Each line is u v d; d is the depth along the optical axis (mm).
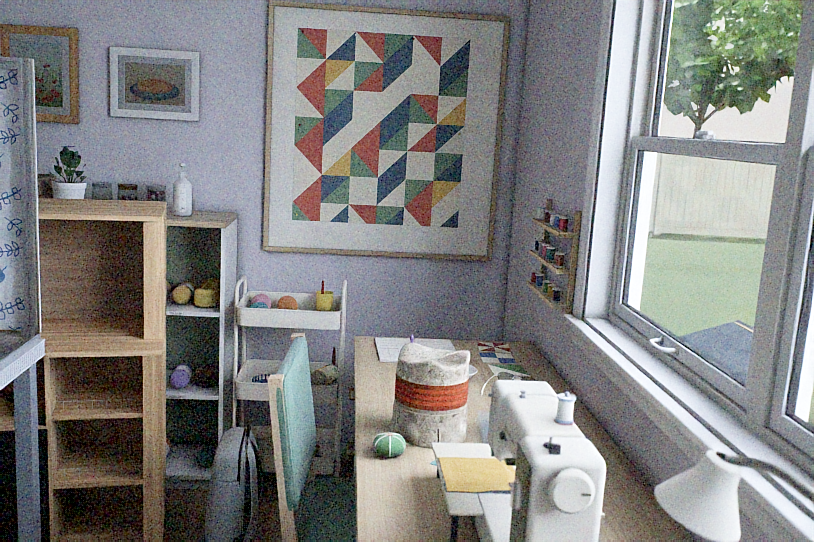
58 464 2740
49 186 3220
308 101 3353
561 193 2721
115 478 2694
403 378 1993
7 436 2542
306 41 3308
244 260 3474
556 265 2537
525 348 2929
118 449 2923
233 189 3415
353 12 3301
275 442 1940
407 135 3407
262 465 3191
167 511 3107
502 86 3390
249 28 3299
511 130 3451
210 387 3309
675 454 1716
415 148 3419
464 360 2028
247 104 3354
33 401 2202
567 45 2725
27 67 2049
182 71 3300
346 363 3591
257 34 3306
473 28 3346
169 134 3355
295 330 3547
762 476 1362
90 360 2911
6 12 3223
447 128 3413
